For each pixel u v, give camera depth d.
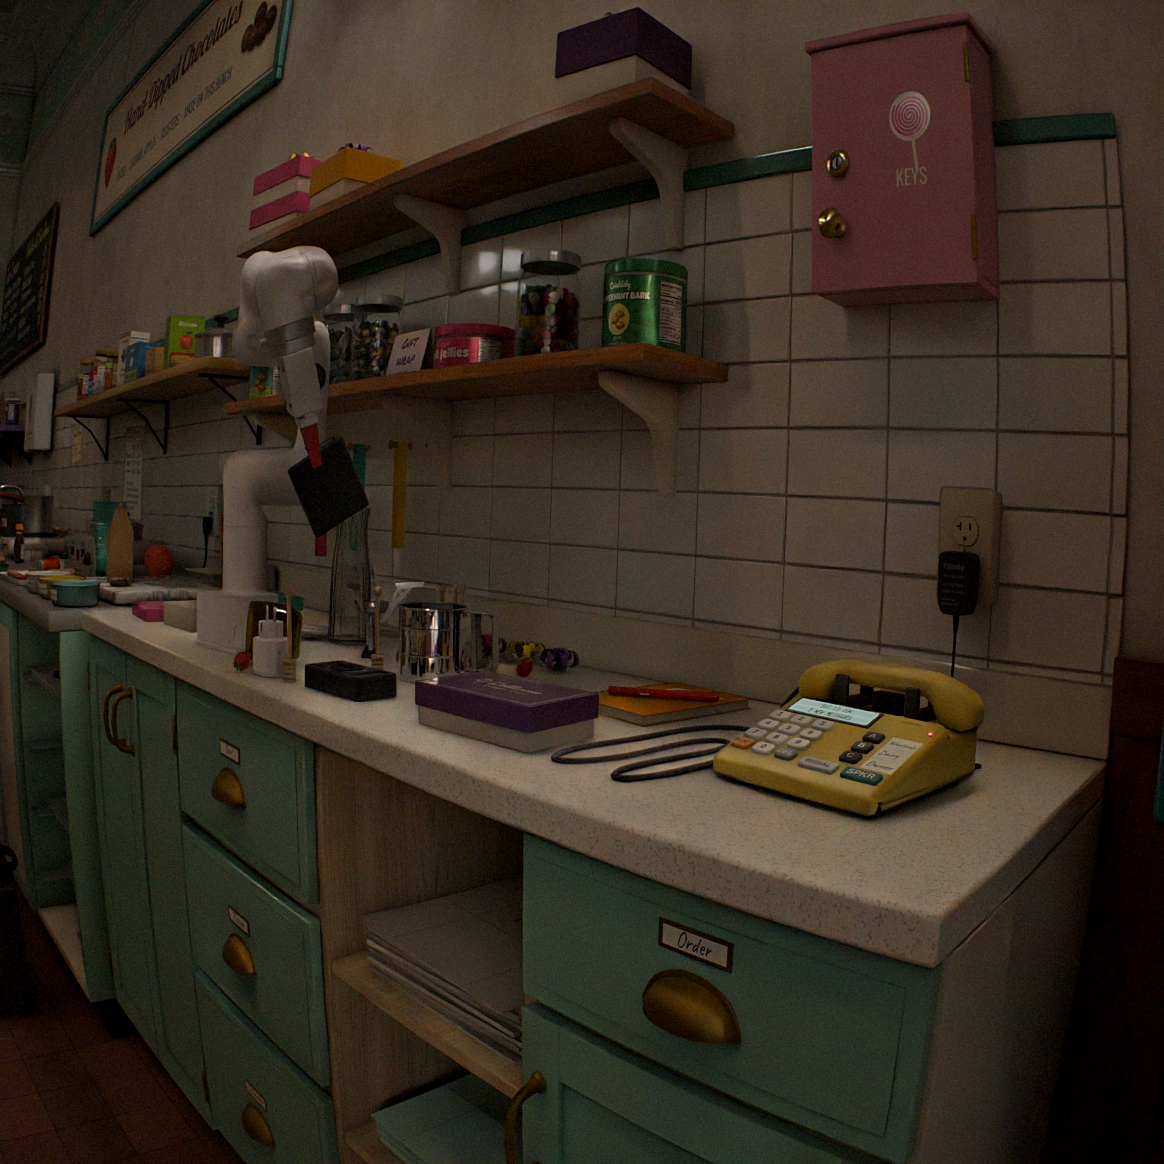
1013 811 0.822
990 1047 0.737
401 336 1.710
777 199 1.299
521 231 1.652
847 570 1.249
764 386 1.326
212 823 1.381
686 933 0.753
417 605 1.407
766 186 1.310
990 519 1.075
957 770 0.893
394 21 1.953
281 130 2.311
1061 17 0.999
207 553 2.574
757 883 0.691
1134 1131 0.944
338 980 1.195
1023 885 0.750
